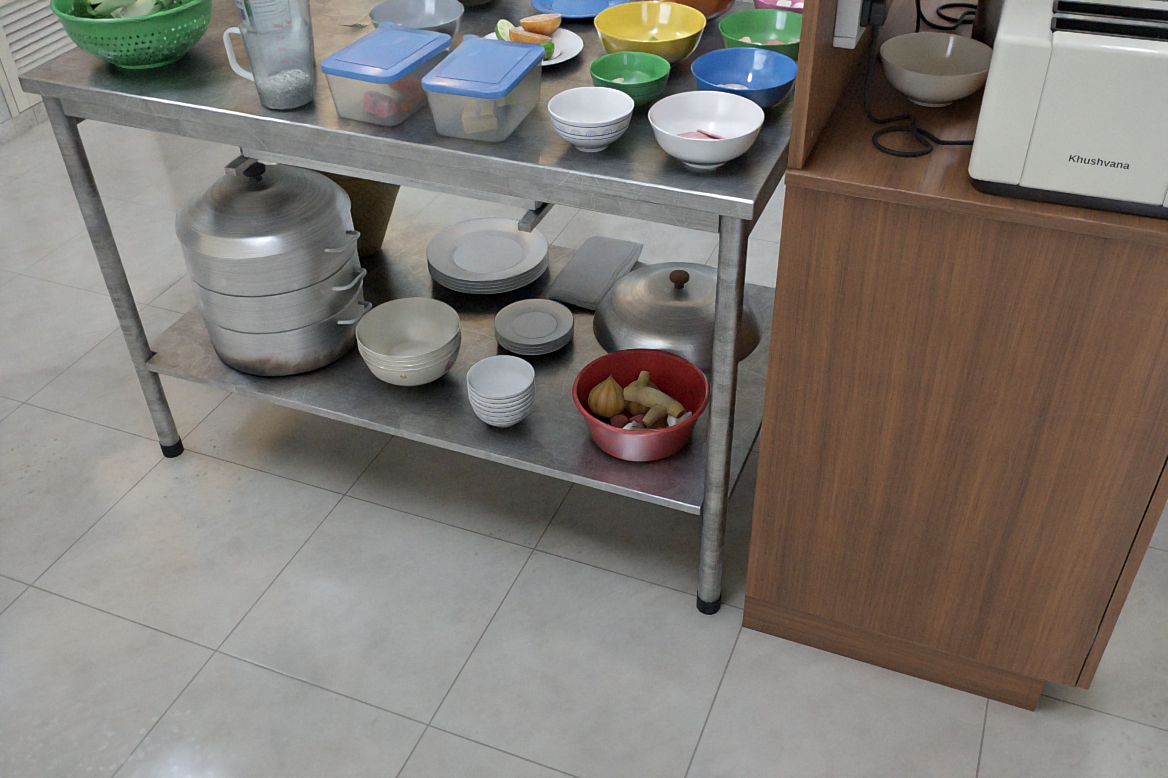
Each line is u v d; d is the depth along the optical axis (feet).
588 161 4.836
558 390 6.546
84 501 7.023
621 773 5.436
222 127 5.484
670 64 5.480
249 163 5.806
